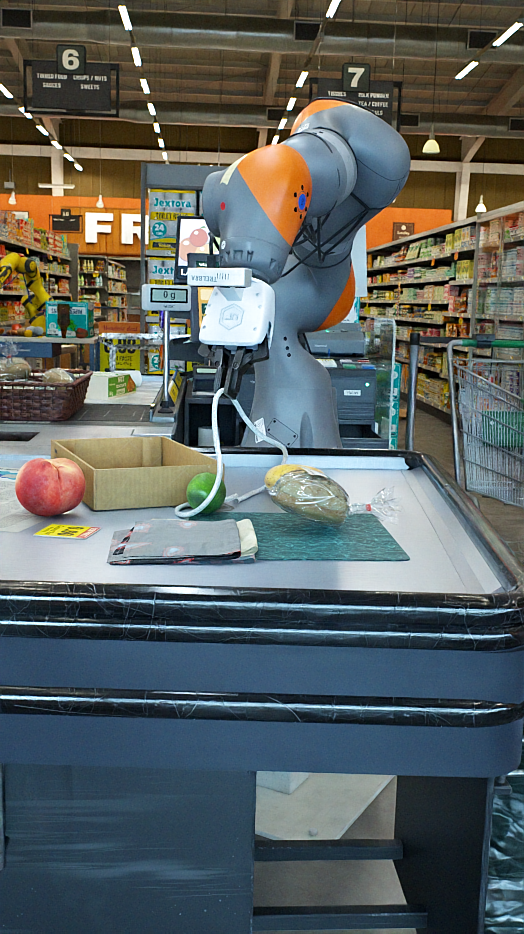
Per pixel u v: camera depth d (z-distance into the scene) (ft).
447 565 3.738
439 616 2.943
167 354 7.812
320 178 5.078
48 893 4.078
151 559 3.652
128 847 4.068
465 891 3.847
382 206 5.875
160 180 21.070
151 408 7.709
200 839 4.084
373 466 5.867
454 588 3.436
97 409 8.294
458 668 3.000
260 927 4.414
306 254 6.339
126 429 7.104
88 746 3.071
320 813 7.124
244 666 3.005
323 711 2.997
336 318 6.928
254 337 4.514
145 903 4.116
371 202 5.821
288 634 2.963
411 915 4.457
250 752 3.069
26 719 3.058
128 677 3.014
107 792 4.020
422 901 4.576
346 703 3.001
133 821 4.050
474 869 3.727
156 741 3.066
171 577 3.473
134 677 3.014
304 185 4.700
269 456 5.813
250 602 2.945
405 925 4.463
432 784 4.417
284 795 7.369
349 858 5.000
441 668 3.000
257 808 7.169
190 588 2.973
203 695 3.008
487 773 3.077
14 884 4.060
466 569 3.689
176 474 4.637
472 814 3.767
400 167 5.668
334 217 6.024
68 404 7.433
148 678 3.014
